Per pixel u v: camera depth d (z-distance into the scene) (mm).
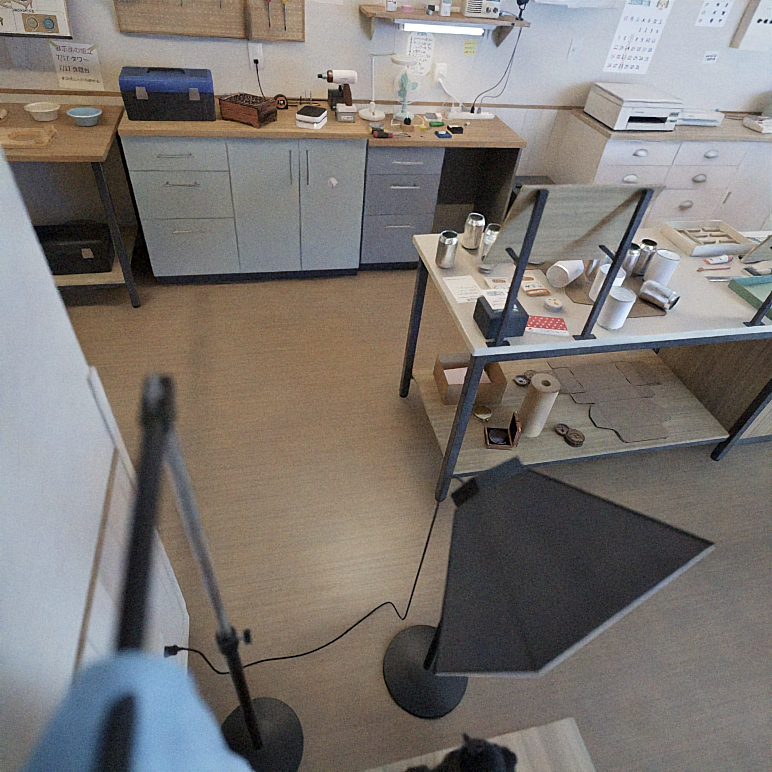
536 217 1228
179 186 2519
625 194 1265
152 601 1221
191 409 2279
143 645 348
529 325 1569
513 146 2838
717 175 3281
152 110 2400
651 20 2995
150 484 433
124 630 348
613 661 1658
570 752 1141
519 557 799
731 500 2174
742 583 1898
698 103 3407
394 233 3055
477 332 1532
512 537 829
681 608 1808
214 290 2948
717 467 2302
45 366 748
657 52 3126
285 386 2435
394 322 2876
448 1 2561
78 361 883
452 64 2921
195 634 1607
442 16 2585
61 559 743
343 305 2951
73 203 2975
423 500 2040
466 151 3250
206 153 2486
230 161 2534
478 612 844
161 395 502
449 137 2771
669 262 1738
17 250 692
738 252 2050
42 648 662
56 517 739
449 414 2171
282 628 1643
